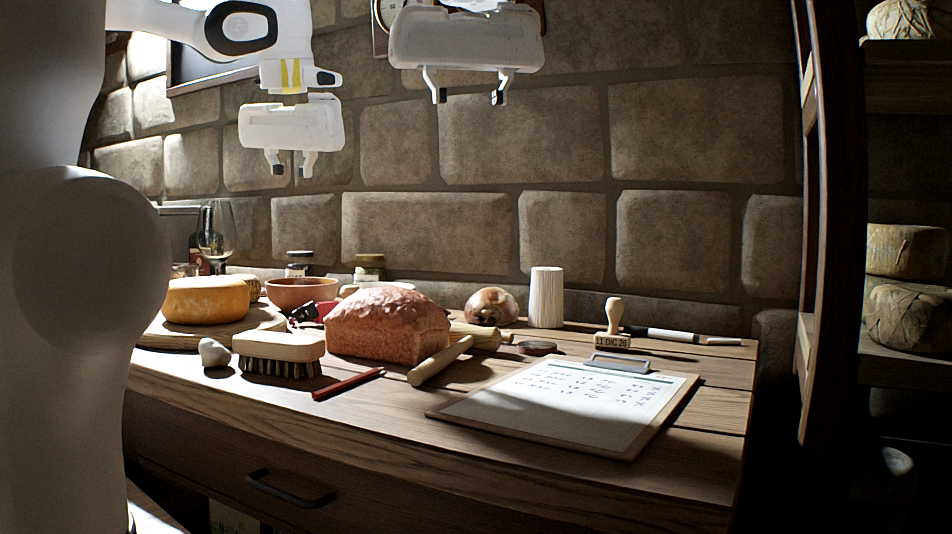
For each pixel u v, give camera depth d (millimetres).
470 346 890
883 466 586
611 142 1000
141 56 1947
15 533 358
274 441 753
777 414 817
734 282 866
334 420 628
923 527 596
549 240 1104
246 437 788
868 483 586
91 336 303
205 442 850
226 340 953
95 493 377
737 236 856
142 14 958
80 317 294
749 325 851
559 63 1045
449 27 723
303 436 655
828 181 480
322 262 1503
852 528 600
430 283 1298
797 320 787
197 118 1775
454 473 529
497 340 868
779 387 812
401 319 823
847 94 452
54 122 392
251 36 909
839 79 455
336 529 694
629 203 987
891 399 667
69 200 293
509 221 1159
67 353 307
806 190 722
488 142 1171
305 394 720
